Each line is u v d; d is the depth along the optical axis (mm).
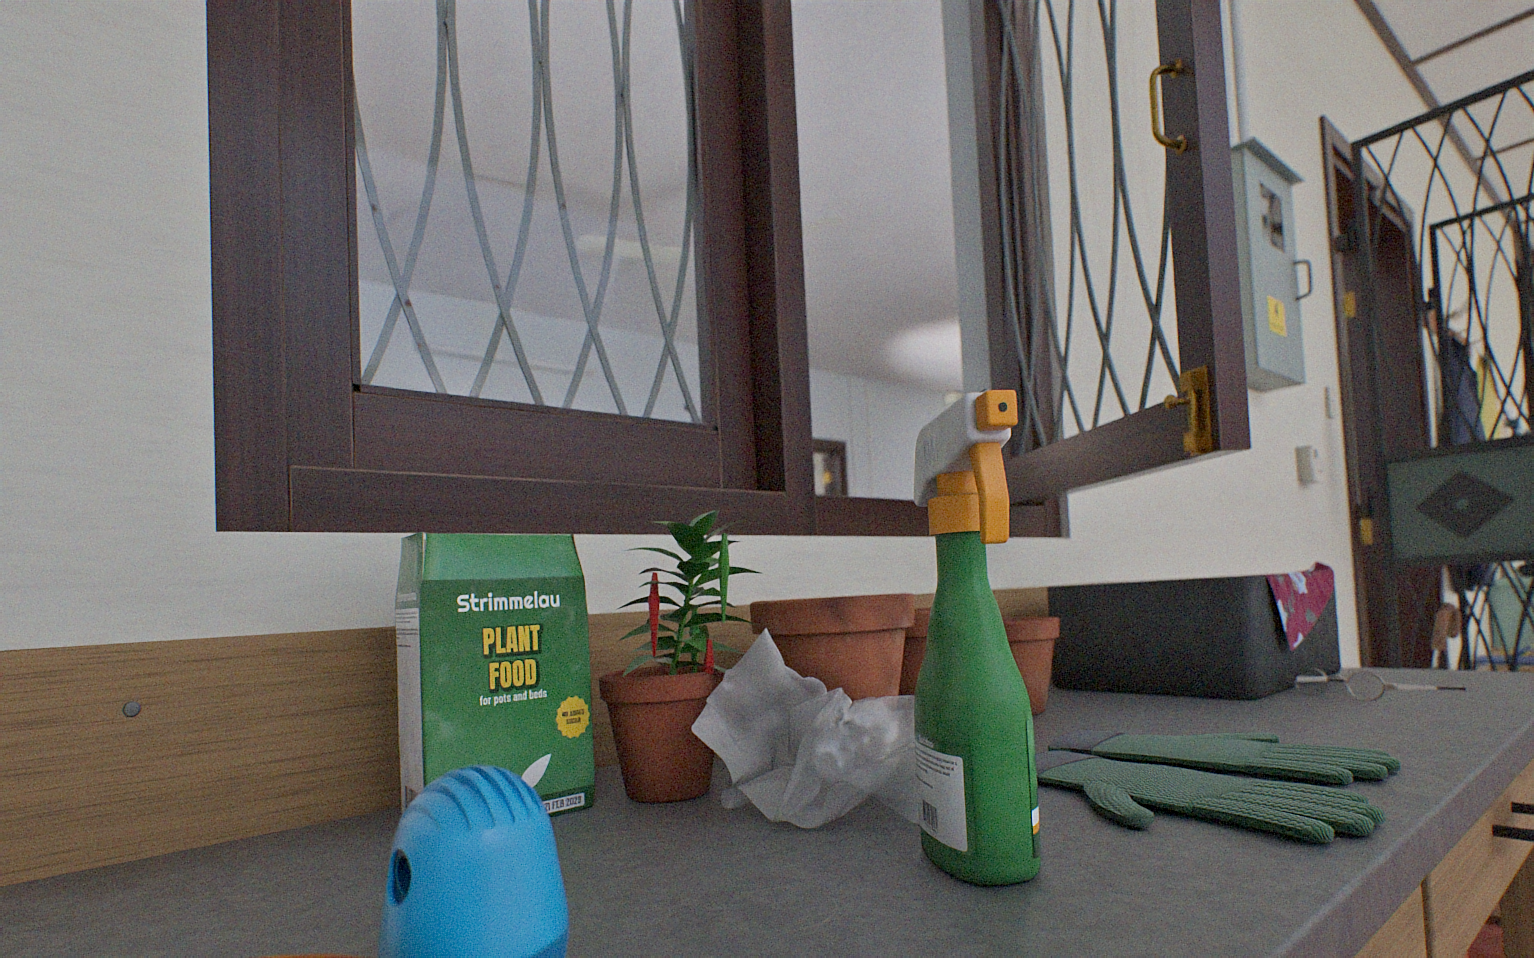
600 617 753
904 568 1066
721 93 1000
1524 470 2089
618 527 812
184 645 550
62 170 539
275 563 605
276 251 631
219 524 596
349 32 725
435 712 526
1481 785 565
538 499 758
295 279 684
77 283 541
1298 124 2261
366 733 619
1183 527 1623
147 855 531
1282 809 464
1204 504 1696
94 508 539
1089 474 1079
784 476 962
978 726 395
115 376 551
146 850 530
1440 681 980
